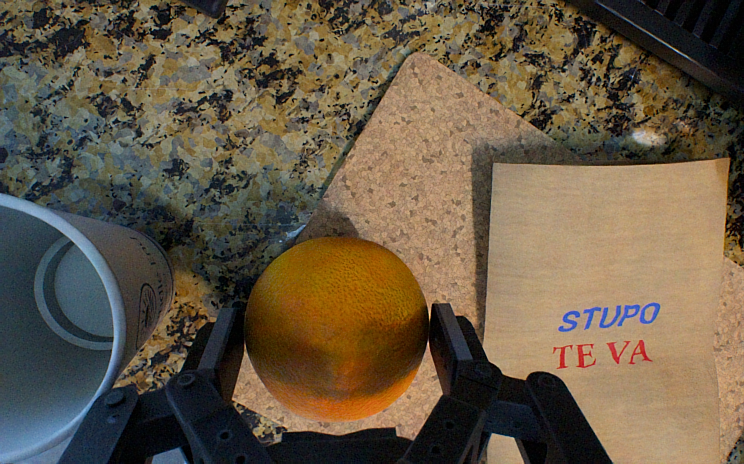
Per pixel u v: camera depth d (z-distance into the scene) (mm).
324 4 225
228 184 225
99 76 215
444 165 233
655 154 251
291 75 226
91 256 133
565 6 240
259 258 230
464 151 234
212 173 224
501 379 143
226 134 224
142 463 135
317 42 226
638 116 248
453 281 238
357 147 228
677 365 252
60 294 212
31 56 211
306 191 230
